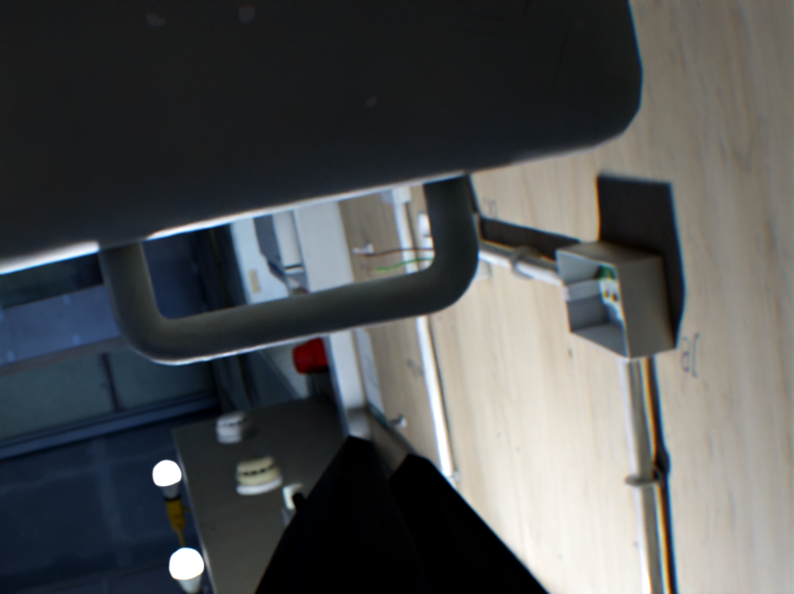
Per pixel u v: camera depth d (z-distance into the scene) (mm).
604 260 1017
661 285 991
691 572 1082
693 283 940
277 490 2706
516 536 1698
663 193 952
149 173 318
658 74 896
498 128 305
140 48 308
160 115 312
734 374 904
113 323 8103
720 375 931
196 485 2881
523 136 306
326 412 3231
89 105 314
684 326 979
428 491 72
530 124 304
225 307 6548
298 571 64
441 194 347
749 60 749
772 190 770
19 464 9605
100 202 323
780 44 702
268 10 301
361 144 310
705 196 877
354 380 2709
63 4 306
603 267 1104
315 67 304
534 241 1318
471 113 303
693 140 870
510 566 67
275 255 2578
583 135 307
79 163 319
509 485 1675
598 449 1273
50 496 9400
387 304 358
